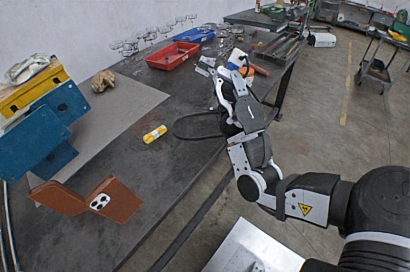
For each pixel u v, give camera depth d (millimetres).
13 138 338
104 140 620
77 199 388
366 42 3916
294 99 2126
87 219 418
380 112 1882
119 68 1076
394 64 2968
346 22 4529
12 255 308
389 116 1821
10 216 396
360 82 2257
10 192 468
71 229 395
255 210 1242
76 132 664
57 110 472
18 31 607
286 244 1053
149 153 570
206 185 1413
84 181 503
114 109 751
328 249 985
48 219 410
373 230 122
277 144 1653
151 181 497
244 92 310
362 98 2098
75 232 390
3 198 448
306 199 216
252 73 780
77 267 329
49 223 402
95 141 619
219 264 658
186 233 1019
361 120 1802
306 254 989
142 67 1043
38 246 352
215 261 667
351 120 1812
